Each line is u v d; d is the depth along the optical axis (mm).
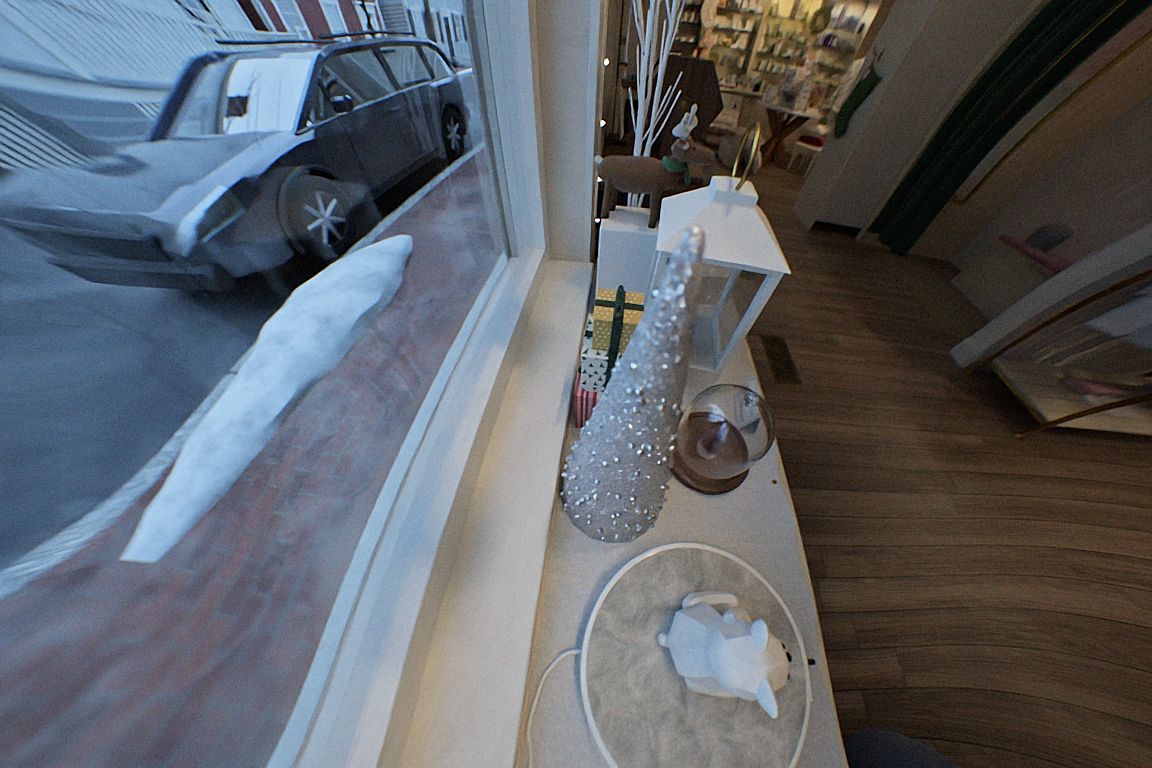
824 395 1389
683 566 394
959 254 2374
